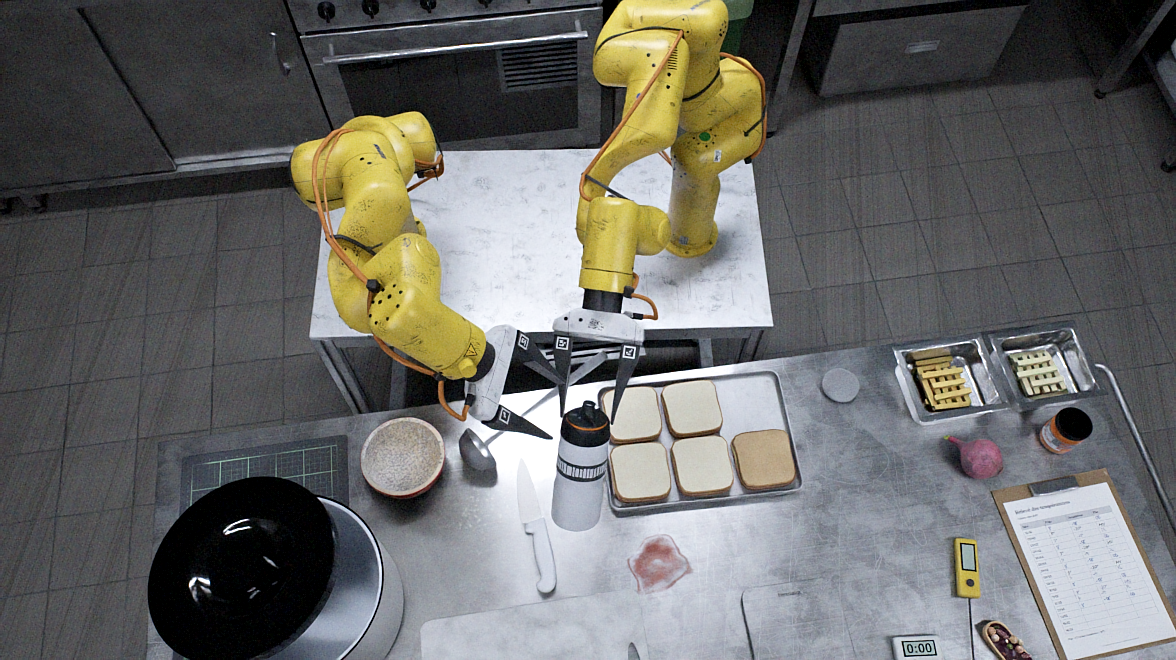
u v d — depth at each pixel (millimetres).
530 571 1699
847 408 1850
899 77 3293
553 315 1900
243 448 1796
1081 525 1747
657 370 2853
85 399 2791
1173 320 2952
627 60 1405
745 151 1748
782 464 1764
